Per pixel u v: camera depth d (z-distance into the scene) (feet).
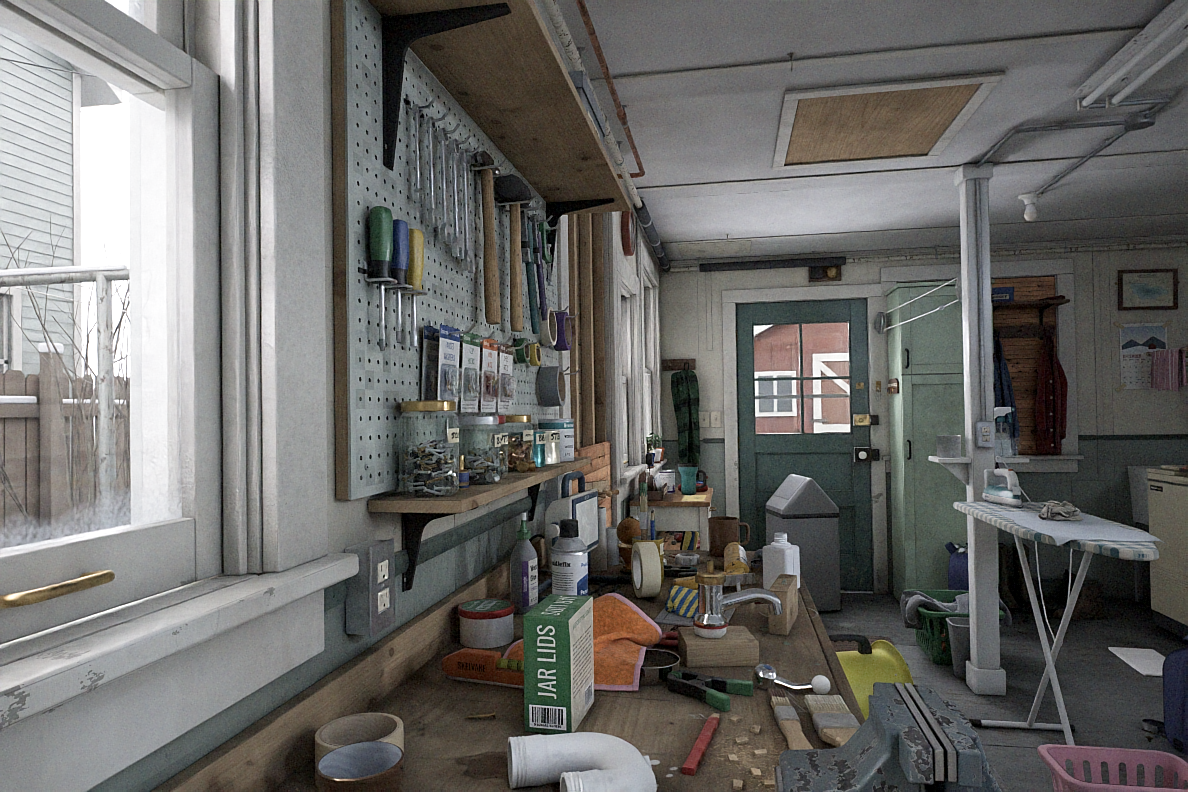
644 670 3.447
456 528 4.404
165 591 2.319
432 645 3.889
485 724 3.041
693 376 17.414
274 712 2.617
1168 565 13.424
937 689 11.152
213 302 2.554
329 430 3.058
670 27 7.006
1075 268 16.344
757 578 5.592
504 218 5.272
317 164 2.882
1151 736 9.467
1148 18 6.978
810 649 3.924
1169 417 15.979
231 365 2.565
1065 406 15.908
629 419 12.892
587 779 2.260
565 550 4.358
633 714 3.118
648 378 16.842
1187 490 12.824
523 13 3.412
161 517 2.375
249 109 2.613
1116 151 10.640
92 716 1.839
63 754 1.757
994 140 10.123
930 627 12.761
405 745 2.859
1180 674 8.980
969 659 11.479
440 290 4.070
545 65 3.926
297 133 2.751
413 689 3.441
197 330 2.474
